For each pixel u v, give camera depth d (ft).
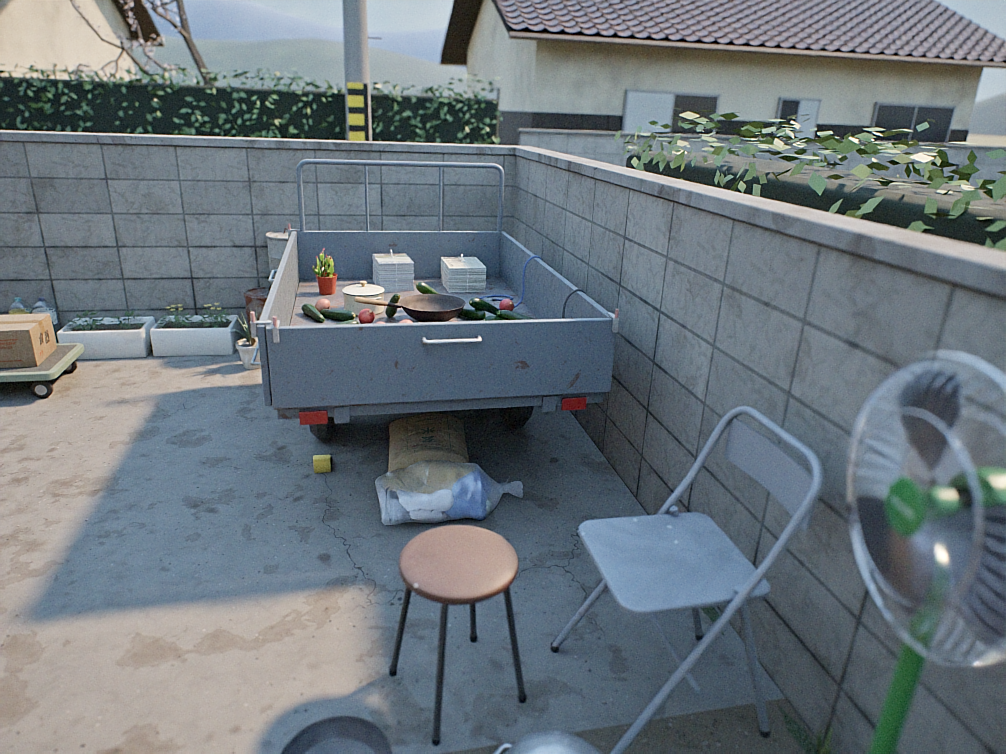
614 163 30.994
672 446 8.144
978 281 4.053
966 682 4.309
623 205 9.261
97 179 13.262
